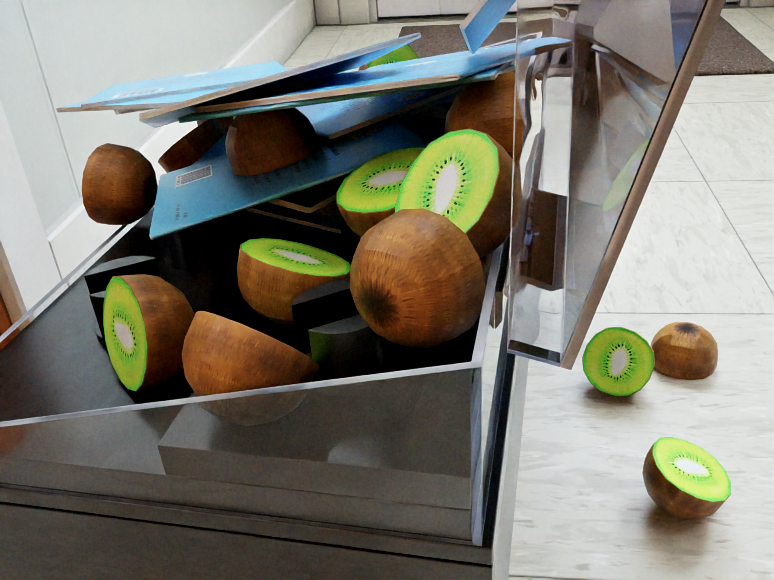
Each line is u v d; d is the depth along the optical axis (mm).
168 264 480
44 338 420
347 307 352
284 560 332
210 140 565
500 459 342
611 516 519
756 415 594
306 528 317
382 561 318
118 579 367
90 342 413
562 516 522
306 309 343
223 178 456
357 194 366
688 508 488
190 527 335
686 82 194
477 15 334
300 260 368
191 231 461
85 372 390
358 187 371
